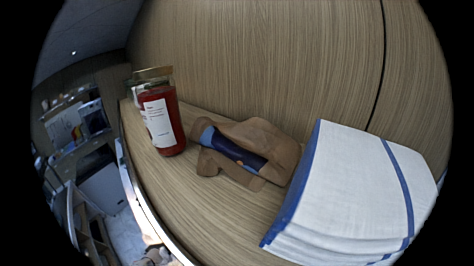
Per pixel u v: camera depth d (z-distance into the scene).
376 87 0.132
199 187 0.167
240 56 0.283
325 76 0.191
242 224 0.117
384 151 0.081
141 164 0.191
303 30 0.179
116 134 1.375
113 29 0.736
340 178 0.067
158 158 0.214
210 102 0.419
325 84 0.196
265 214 0.129
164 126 0.191
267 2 0.187
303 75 0.216
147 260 0.138
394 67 0.092
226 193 0.161
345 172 0.071
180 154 0.232
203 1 0.269
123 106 0.519
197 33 0.335
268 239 0.066
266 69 0.259
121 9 0.468
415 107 0.072
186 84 0.474
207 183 0.175
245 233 0.106
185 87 0.487
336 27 0.139
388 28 0.069
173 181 0.170
